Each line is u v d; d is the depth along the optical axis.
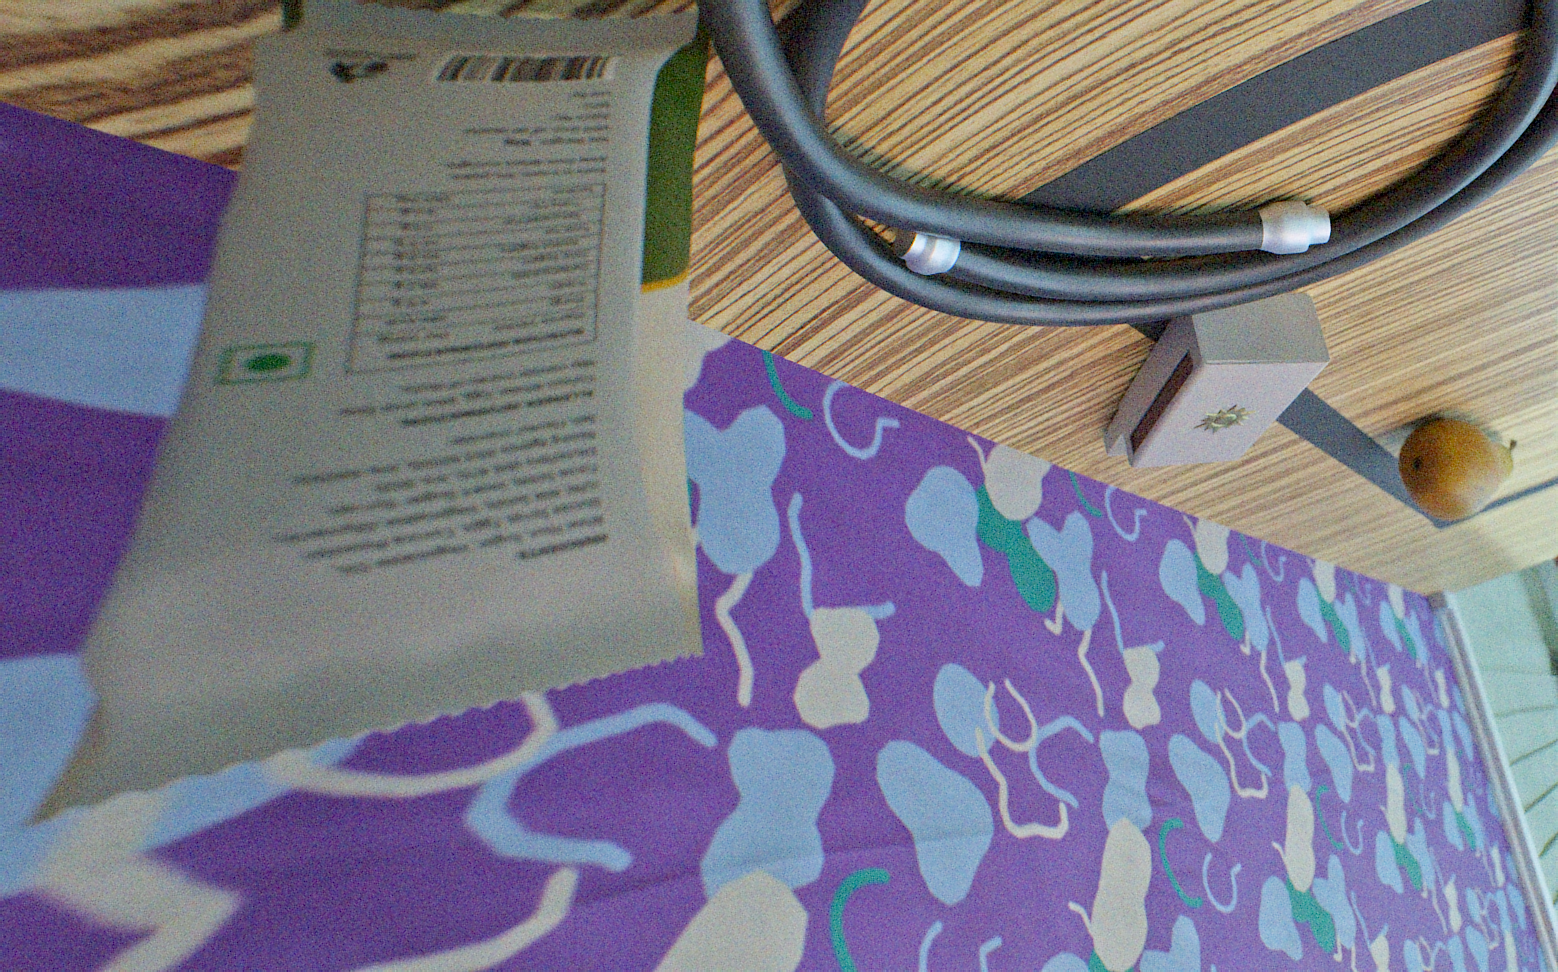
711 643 0.302
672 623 0.161
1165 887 0.534
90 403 0.210
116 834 0.193
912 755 0.386
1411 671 1.226
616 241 0.176
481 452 0.155
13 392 0.206
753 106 0.223
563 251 0.173
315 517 0.149
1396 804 0.979
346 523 0.150
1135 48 0.303
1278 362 0.475
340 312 0.163
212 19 0.210
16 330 0.209
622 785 0.252
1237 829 0.648
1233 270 0.435
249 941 0.198
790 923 0.286
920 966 0.333
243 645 0.149
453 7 0.209
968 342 0.440
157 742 0.147
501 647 0.155
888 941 0.324
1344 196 0.430
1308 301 0.501
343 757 0.211
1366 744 0.966
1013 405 0.515
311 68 0.186
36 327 0.211
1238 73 0.332
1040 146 0.333
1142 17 0.290
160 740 0.147
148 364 0.216
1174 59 0.314
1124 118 0.335
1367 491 0.865
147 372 0.216
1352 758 0.914
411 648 0.152
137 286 0.221
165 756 0.146
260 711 0.149
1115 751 0.548
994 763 0.440
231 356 0.158
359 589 0.150
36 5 0.208
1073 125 0.328
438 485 0.153
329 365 0.159
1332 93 0.358
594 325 0.168
